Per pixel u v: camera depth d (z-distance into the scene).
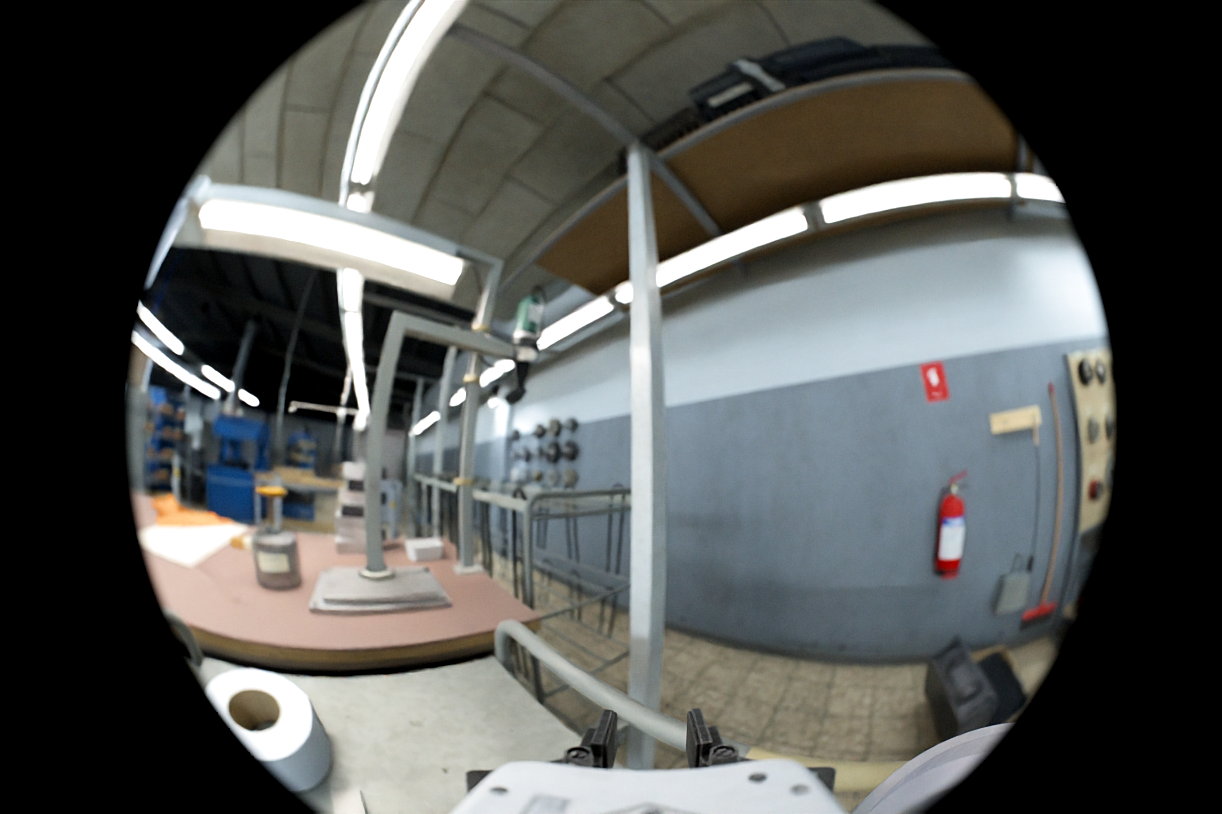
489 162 1.589
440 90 0.803
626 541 2.252
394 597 0.382
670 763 0.593
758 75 0.617
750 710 0.846
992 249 0.501
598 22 0.526
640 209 0.777
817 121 0.613
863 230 1.193
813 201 1.103
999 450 0.601
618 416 2.506
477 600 0.504
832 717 0.611
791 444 1.506
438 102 0.898
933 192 0.578
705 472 1.875
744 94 0.723
